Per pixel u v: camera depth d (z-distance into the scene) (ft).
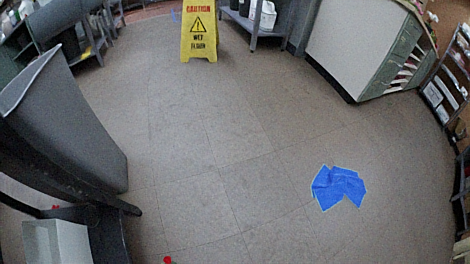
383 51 2.042
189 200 2.136
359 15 2.178
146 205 2.026
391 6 1.353
